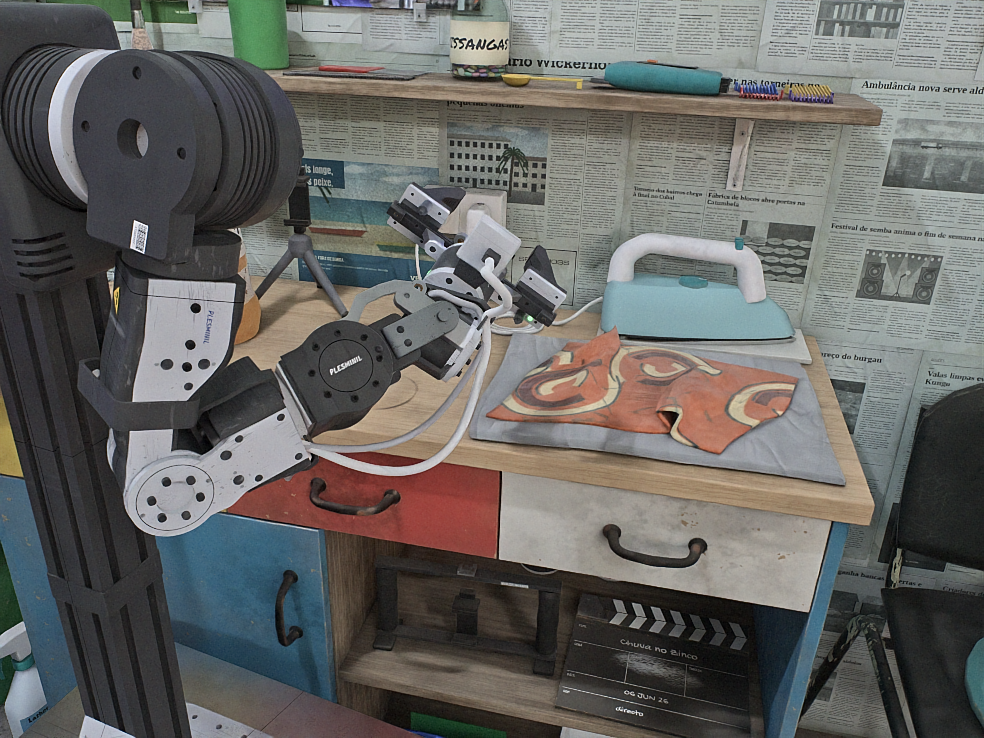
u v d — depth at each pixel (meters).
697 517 0.877
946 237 1.111
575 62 1.129
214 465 0.519
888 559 1.333
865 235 1.134
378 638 1.188
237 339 1.111
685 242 1.118
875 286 1.159
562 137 1.174
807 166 1.115
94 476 0.621
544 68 1.142
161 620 0.716
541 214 1.227
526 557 0.953
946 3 1.000
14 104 0.457
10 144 0.465
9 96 0.459
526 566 1.347
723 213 1.166
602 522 0.908
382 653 1.172
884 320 1.175
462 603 1.145
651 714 1.078
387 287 0.589
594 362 1.013
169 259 0.444
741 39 1.069
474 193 1.204
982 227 1.095
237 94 0.449
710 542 0.887
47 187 0.480
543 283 0.709
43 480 0.615
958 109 1.045
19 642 1.342
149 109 0.425
